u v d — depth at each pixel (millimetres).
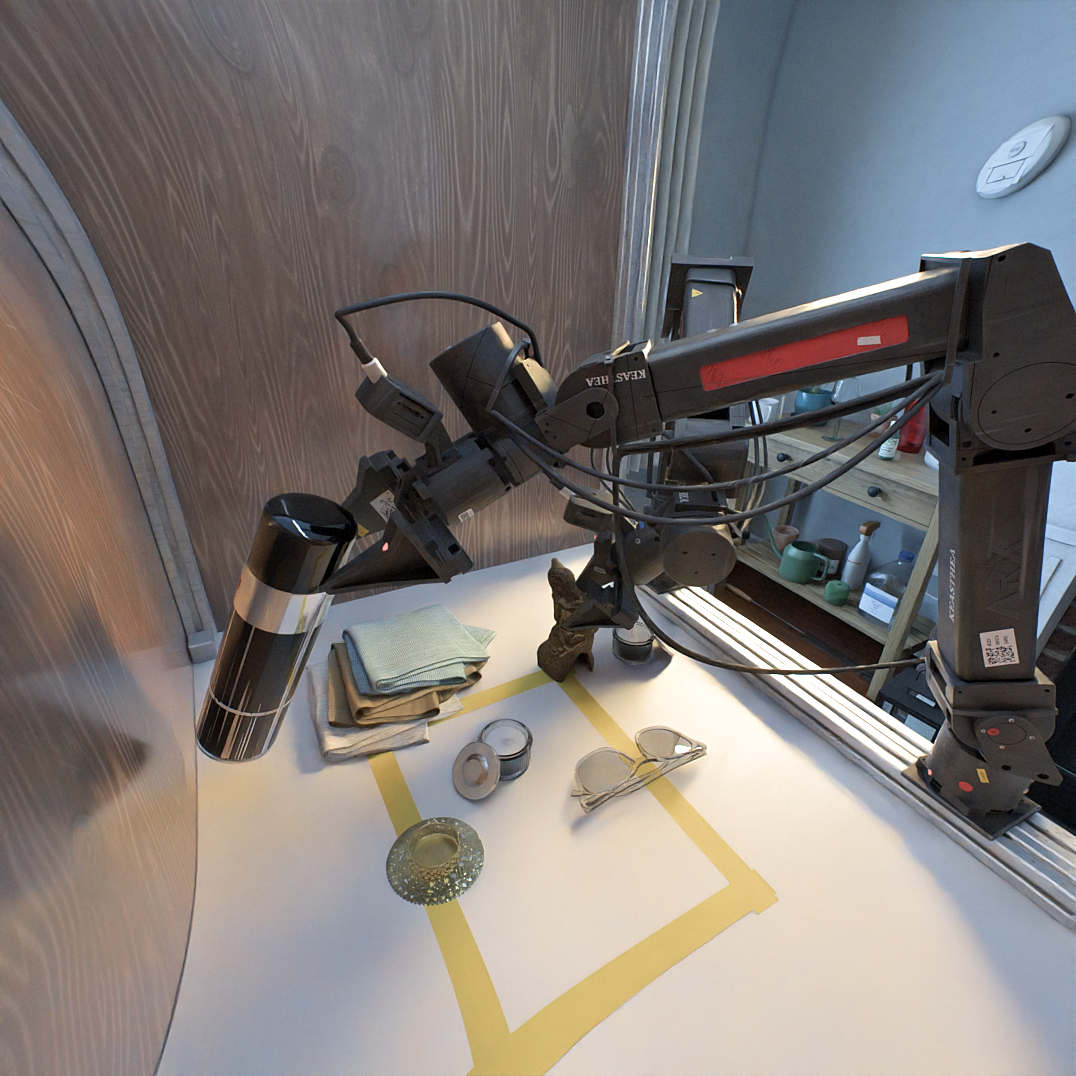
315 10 553
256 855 475
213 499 675
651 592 820
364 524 468
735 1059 374
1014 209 1638
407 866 469
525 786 545
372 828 501
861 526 2008
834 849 495
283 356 649
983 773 474
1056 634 1398
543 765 568
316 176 594
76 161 522
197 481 659
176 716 518
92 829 290
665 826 511
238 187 568
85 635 328
